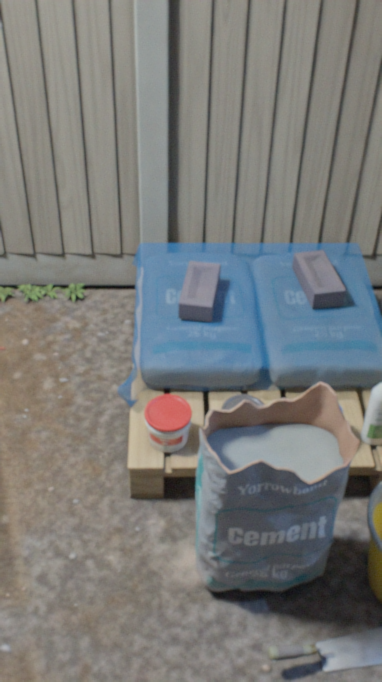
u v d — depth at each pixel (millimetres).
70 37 2317
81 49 2349
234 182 2667
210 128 2537
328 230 2819
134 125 2514
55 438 2396
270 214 2766
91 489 2259
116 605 1994
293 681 1863
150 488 2208
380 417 2142
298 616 1986
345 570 2087
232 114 2500
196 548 2017
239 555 1855
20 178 2630
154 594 2020
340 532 2175
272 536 1805
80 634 1934
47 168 2609
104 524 2172
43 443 2380
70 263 2886
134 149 2572
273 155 2610
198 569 2018
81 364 2638
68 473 2299
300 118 2516
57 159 2594
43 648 1905
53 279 2934
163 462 2183
